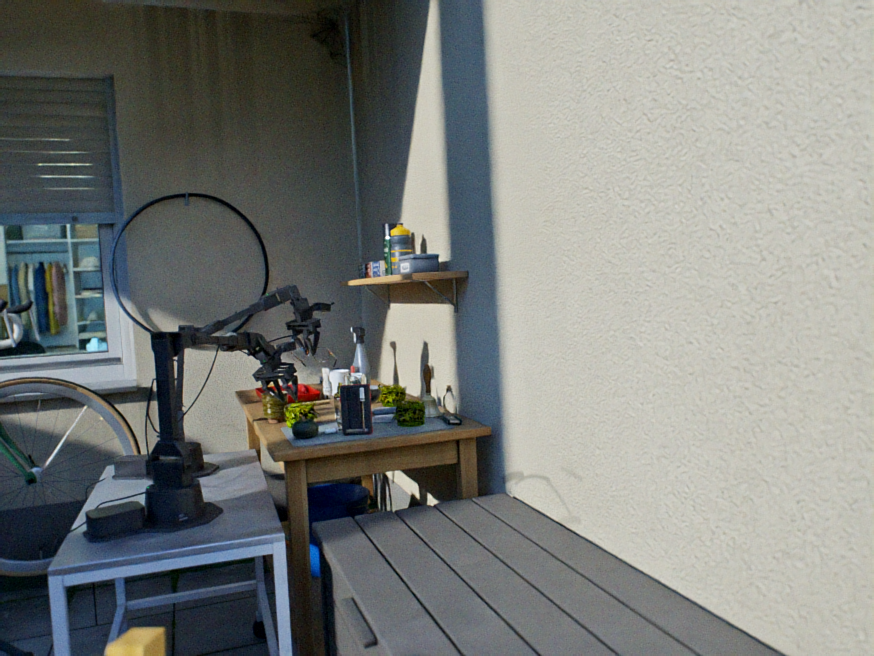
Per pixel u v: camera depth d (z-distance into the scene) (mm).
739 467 1142
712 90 1142
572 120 1542
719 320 1162
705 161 1167
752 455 1113
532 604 1255
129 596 2893
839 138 931
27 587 3013
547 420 1742
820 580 1007
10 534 2986
